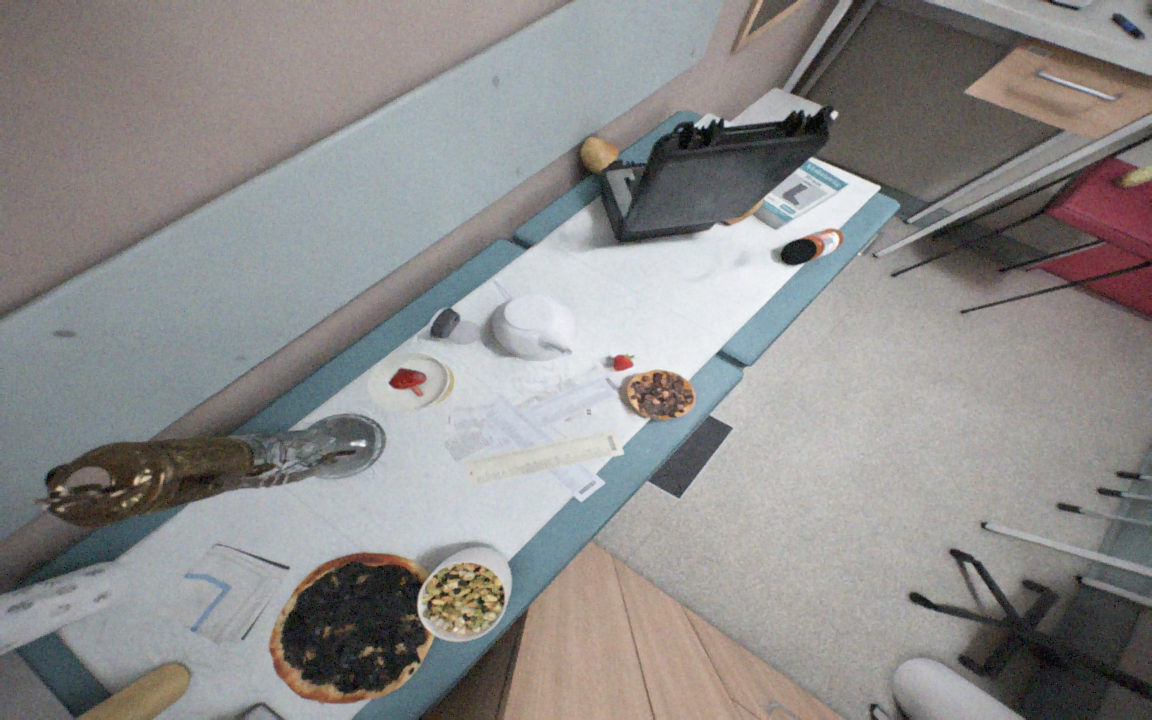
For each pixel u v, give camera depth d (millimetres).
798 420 1154
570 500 435
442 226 472
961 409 1172
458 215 478
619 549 1024
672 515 1055
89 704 365
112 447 220
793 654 944
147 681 348
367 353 496
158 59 200
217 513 426
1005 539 1043
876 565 1017
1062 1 680
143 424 374
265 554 412
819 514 1060
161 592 398
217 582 395
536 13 342
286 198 301
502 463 448
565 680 416
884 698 915
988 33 892
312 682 368
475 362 493
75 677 372
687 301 528
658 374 454
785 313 525
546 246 558
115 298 268
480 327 511
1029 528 1053
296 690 361
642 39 469
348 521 424
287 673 366
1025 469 1110
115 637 384
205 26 203
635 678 498
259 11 213
